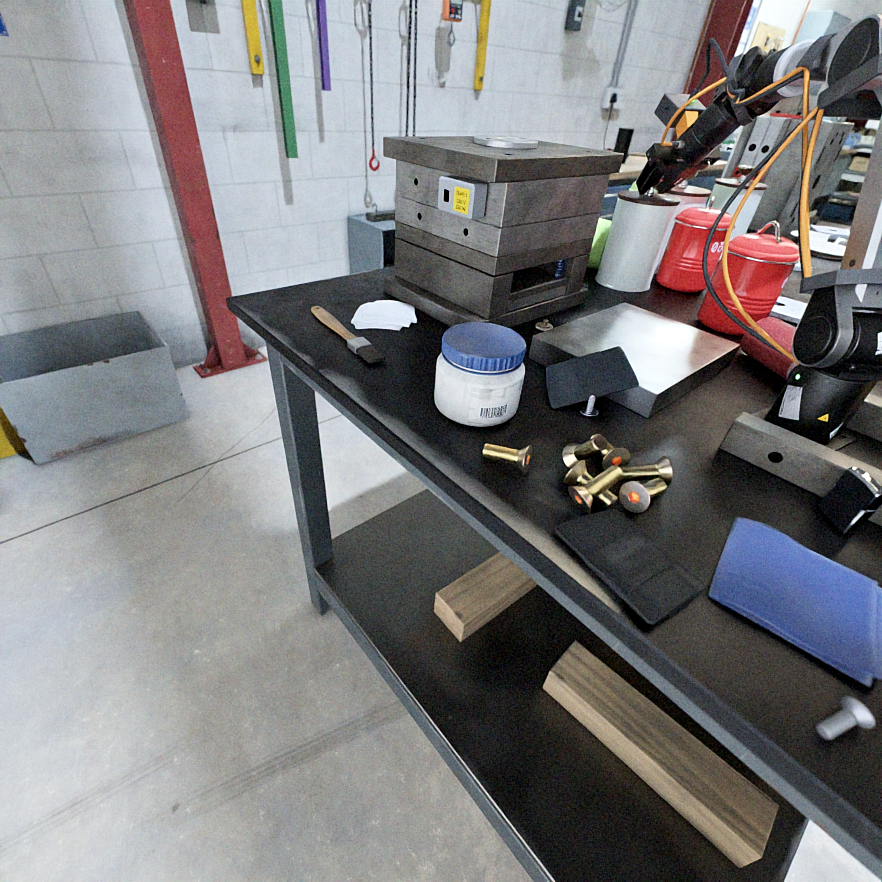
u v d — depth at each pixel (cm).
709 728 37.7
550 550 40.2
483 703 95.1
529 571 48.6
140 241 198.5
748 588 37.2
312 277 258.0
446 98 256.1
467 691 96.8
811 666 33.4
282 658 122.1
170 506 161.6
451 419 54.5
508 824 80.3
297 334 70.7
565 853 77.1
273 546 150.6
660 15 329.5
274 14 179.8
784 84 57.4
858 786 27.6
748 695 31.4
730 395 63.9
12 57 151.2
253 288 239.8
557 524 42.8
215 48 182.7
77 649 120.7
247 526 156.6
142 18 154.0
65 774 99.5
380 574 118.4
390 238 275.3
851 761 28.6
